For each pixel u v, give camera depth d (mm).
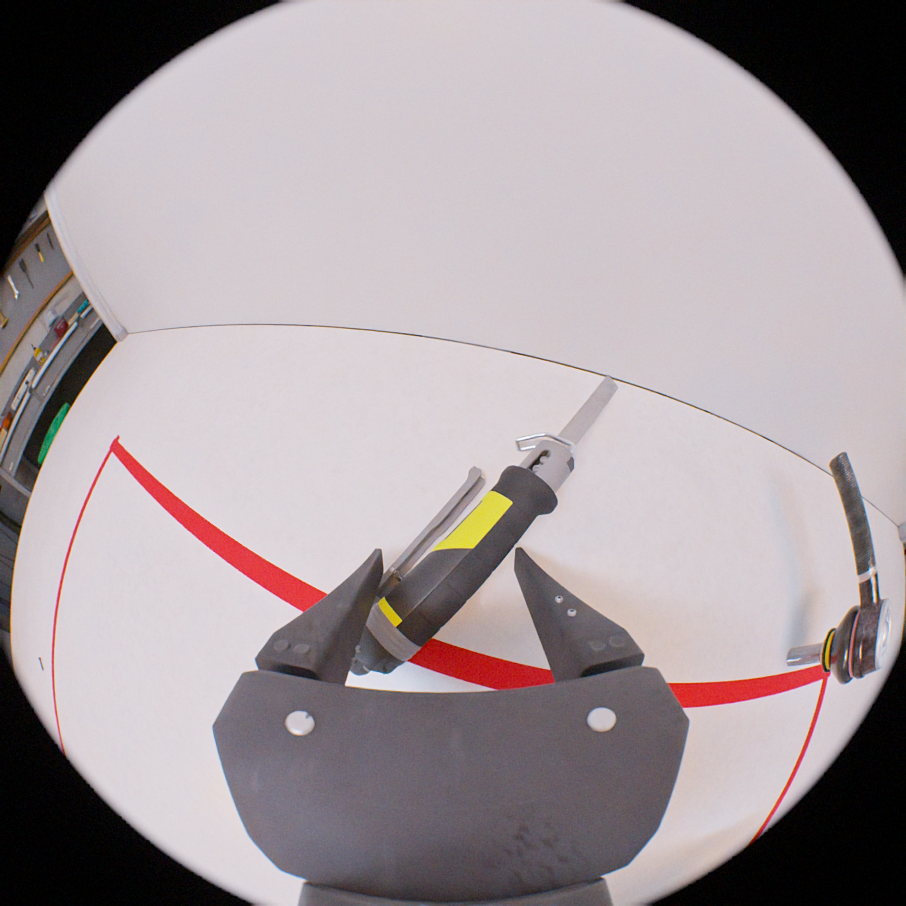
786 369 123
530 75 56
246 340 275
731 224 80
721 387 171
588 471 175
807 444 151
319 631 73
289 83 60
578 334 195
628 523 156
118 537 158
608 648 63
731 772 52
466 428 195
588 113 68
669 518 155
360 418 204
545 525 160
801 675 70
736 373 154
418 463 183
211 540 160
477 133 97
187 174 112
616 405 200
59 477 203
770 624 104
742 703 82
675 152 65
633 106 53
